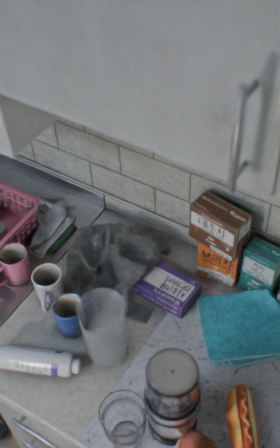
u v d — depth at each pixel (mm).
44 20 804
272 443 1177
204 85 731
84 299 1423
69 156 1561
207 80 723
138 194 1511
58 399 1256
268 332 1334
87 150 1499
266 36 637
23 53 876
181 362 1044
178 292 1371
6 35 869
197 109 765
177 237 1532
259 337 1327
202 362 1300
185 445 1114
